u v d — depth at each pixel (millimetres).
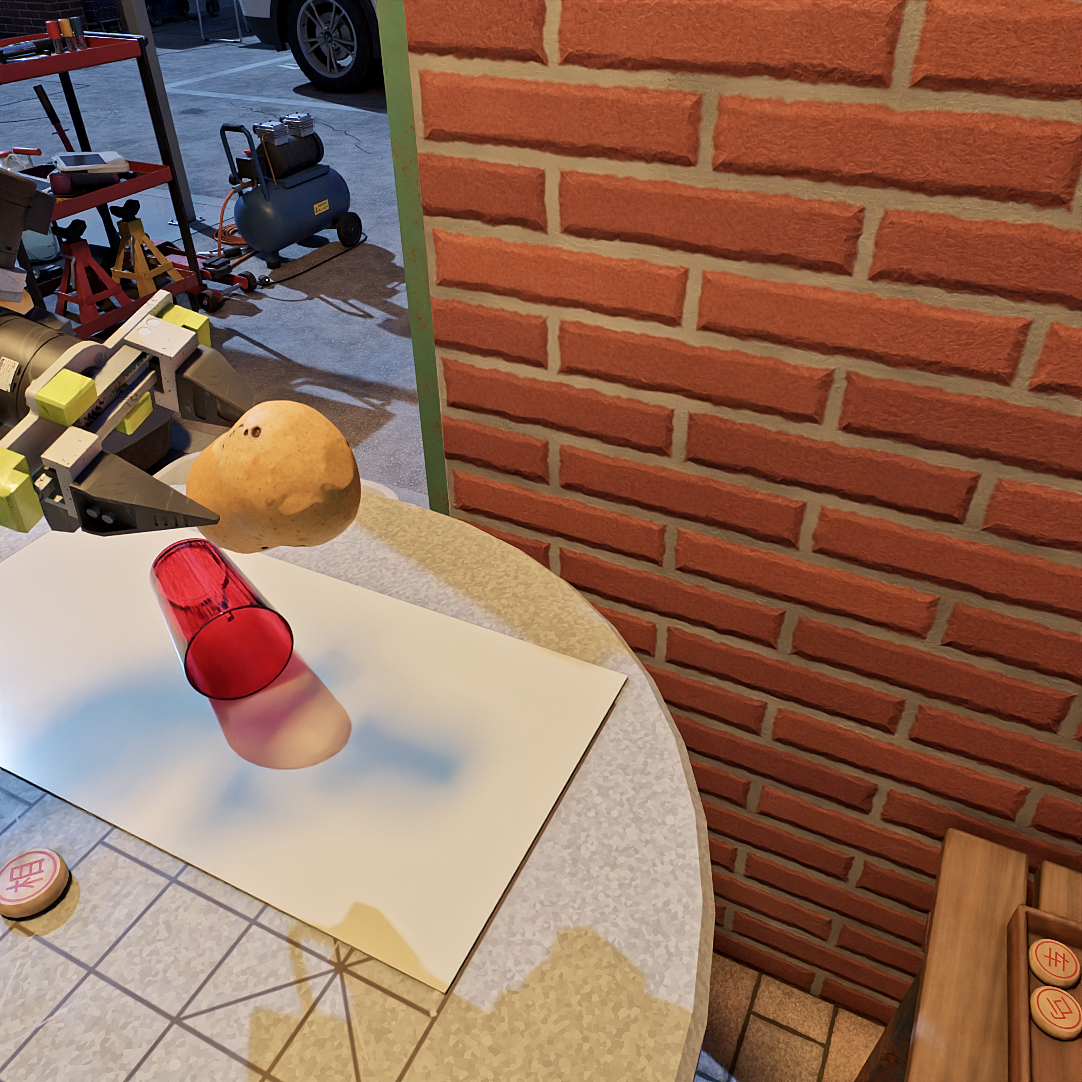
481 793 570
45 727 619
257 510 423
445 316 844
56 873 515
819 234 653
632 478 849
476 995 469
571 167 709
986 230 604
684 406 782
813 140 621
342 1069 441
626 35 638
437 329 856
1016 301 619
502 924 501
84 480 414
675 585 898
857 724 891
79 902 515
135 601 725
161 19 9086
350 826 551
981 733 830
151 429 2119
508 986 473
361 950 487
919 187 608
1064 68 539
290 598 726
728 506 818
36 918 507
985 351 646
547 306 788
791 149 631
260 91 6237
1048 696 777
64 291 2684
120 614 713
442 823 552
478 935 494
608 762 591
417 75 725
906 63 573
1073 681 759
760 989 1188
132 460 2114
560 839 545
